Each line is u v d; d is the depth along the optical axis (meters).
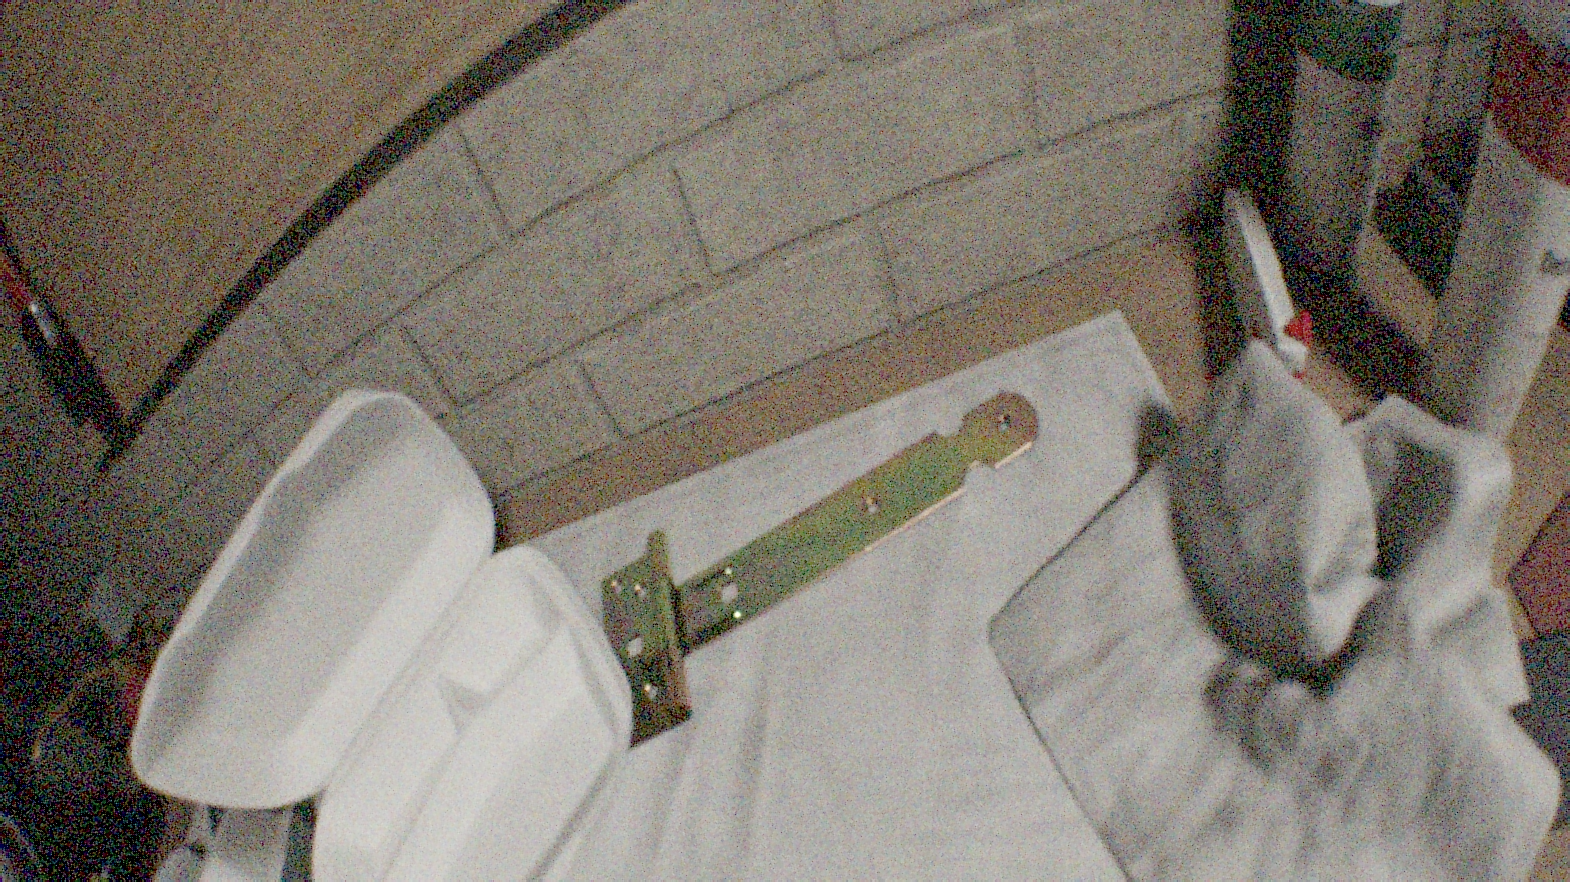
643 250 0.371
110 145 0.230
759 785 0.284
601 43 0.298
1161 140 0.352
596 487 0.445
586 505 0.438
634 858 0.281
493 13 0.262
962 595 0.303
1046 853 0.225
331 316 0.362
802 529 0.356
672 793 0.295
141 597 0.520
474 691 0.361
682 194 0.354
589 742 0.322
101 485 0.409
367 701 0.331
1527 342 0.158
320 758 0.312
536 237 0.357
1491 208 0.158
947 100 0.335
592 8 0.287
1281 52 0.313
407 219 0.335
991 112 0.340
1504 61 0.132
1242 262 0.314
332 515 0.272
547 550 0.425
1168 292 0.363
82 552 0.463
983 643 0.286
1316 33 0.246
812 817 0.267
